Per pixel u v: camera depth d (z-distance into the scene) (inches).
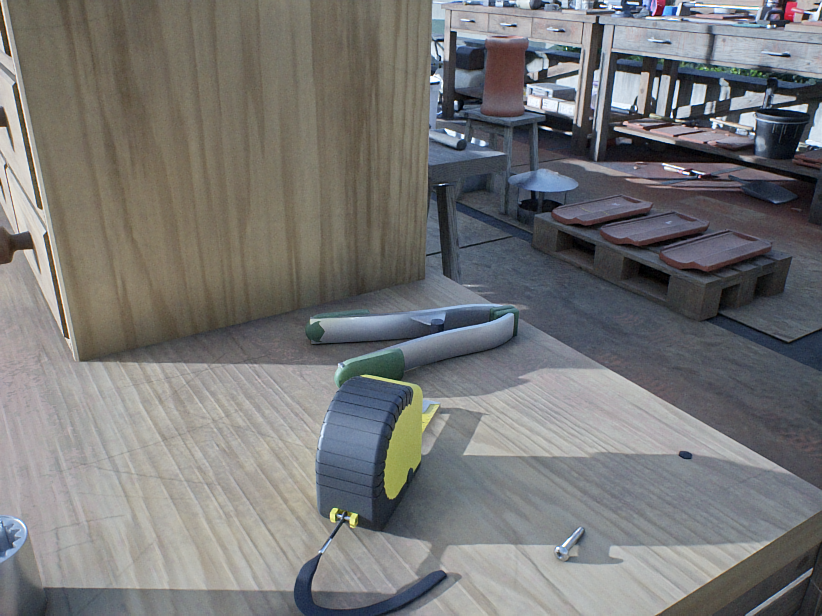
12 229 30.47
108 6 17.69
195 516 14.84
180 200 20.38
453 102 230.08
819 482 68.49
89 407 18.41
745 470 16.45
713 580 13.54
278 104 20.91
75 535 14.31
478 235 130.06
